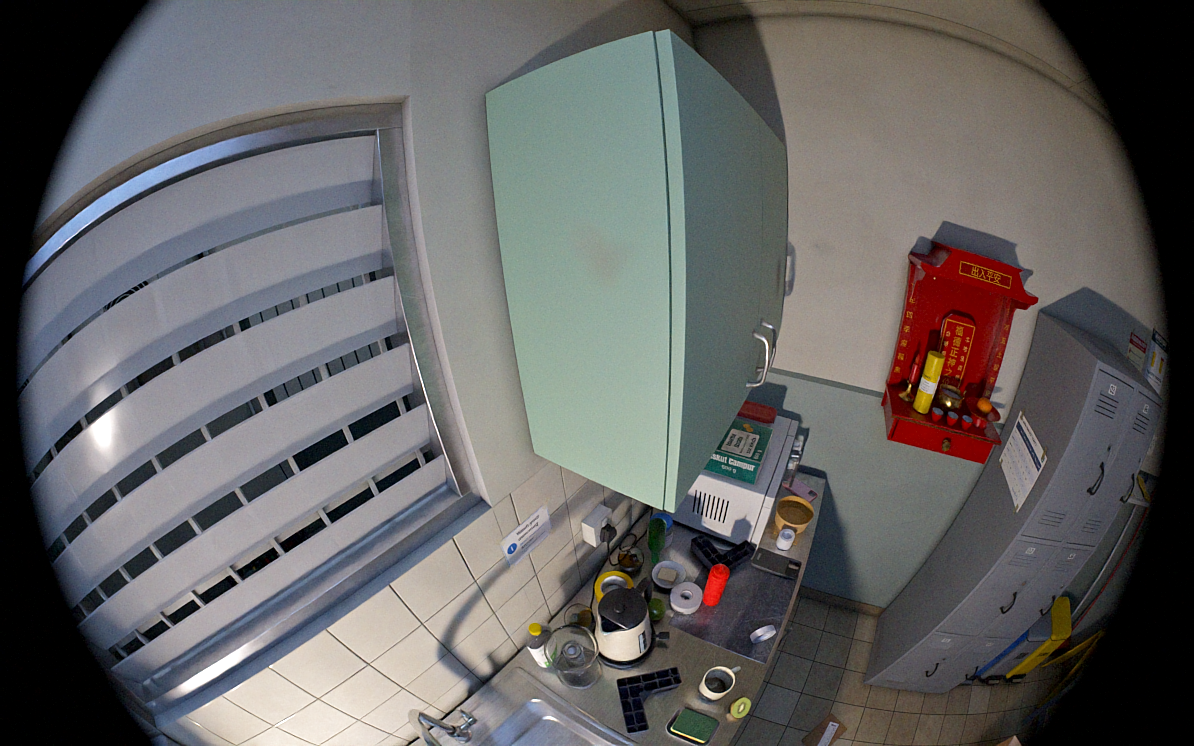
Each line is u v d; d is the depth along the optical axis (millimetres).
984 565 549
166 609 163
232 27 102
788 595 857
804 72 773
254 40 141
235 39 118
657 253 391
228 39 109
